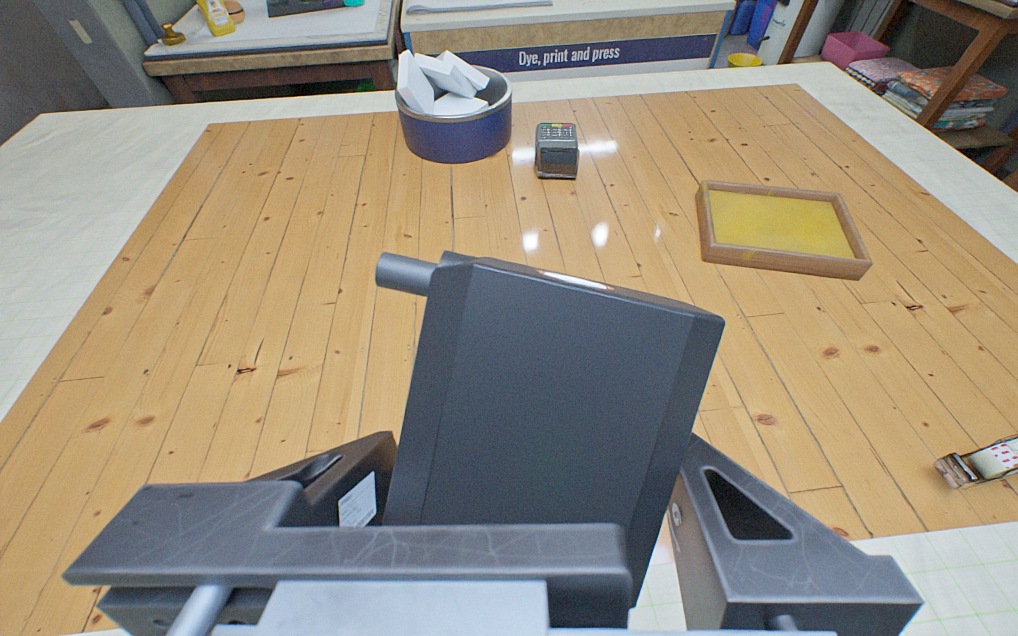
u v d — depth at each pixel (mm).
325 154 820
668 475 98
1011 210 675
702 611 90
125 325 563
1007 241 631
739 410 468
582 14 1265
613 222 674
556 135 792
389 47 1289
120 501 421
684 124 862
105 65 1192
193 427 469
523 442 95
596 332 90
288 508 74
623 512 97
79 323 567
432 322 95
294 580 64
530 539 63
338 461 106
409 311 568
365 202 721
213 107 962
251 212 711
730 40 3330
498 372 92
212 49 1254
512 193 728
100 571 66
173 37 1268
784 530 87
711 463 101
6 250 668
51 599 371
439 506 98
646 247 636
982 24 1532
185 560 66
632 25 1305
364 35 1291
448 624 57
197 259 641
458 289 91
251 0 1535
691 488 96
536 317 90
